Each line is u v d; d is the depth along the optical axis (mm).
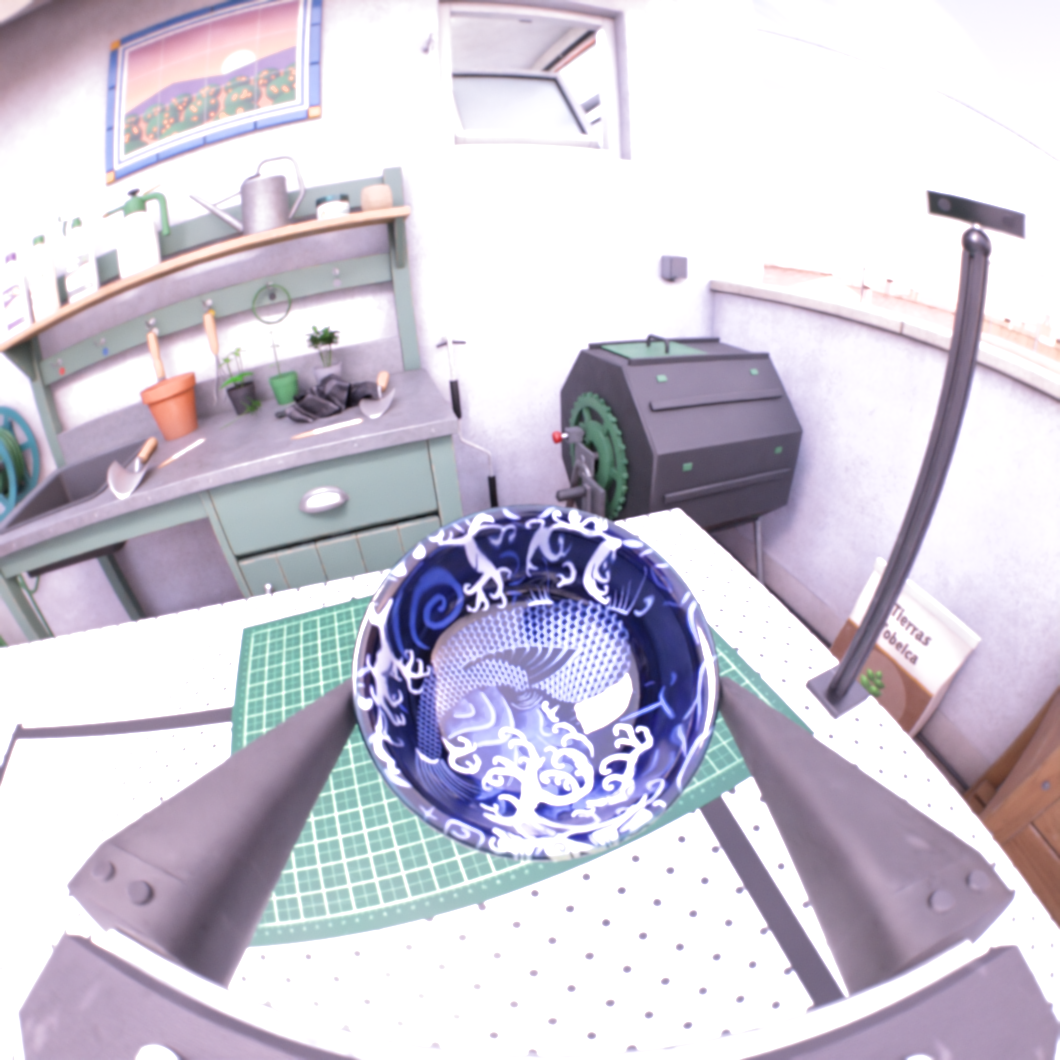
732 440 1057
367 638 112
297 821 73
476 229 1180
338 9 651
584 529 136
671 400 1030
